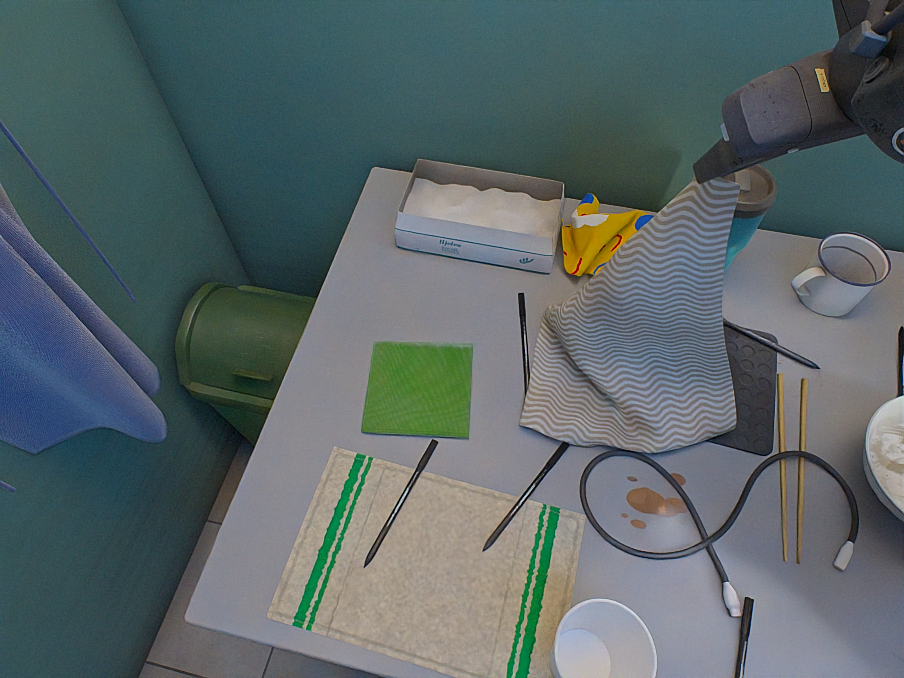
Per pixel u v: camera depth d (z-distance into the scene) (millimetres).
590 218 883
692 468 761
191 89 995
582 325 715
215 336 1163
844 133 358
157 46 939
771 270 912
